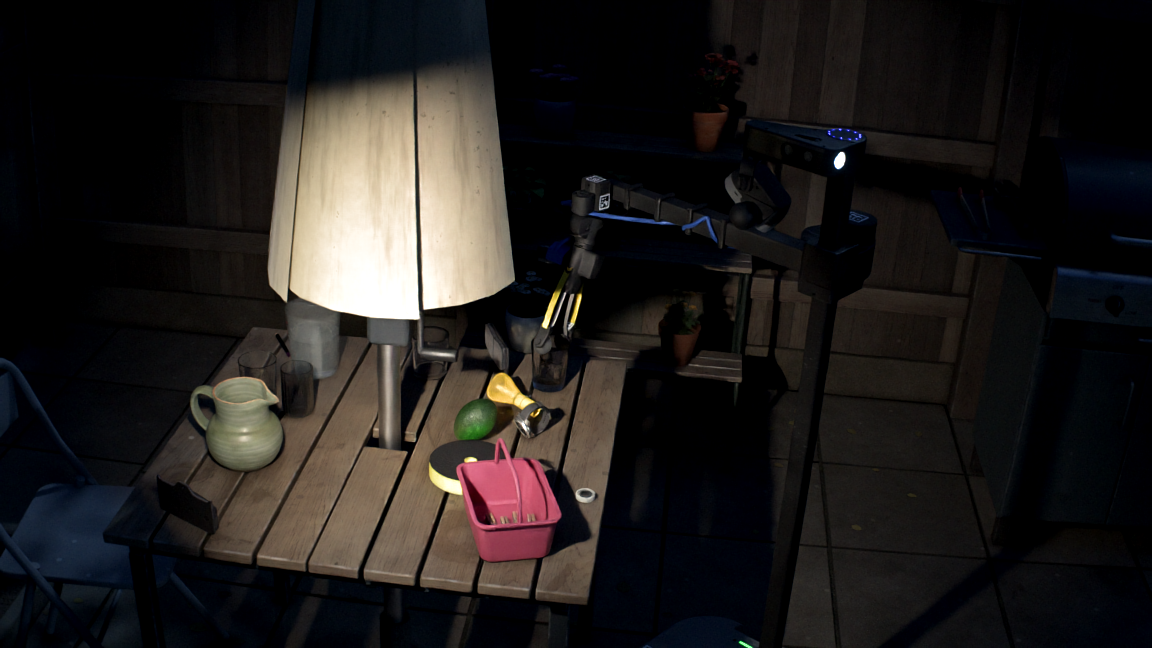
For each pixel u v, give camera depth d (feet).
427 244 7.179
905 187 13.449
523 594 7.048
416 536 7.413
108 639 9.905
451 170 7.121
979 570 11.552
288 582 10.508
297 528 7.393
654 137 12.915
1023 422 11.263
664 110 13.272
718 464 13.034
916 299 13.825
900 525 12.182
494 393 8.804
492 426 8.332
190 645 9.954
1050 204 10.912
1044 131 13.042
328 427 8.451
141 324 14.957
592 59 13.197
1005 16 12.603
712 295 14.175
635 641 10.445
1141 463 11.327
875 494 12.665
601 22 13.041
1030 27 12.319
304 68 6.914
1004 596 11.198
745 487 12.670
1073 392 11.096
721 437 13.523
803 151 7.233
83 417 13.013
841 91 13.092
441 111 6.993
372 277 7.113
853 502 12.515
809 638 10.581
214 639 10.052
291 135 7.101
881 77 13.002
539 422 8.597
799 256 7.891
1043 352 10.966
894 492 12.714
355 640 10.210
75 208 14.430
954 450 13.527
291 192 7.147
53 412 13.053
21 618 8.335
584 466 8.223
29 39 12.954
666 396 14.264
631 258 12.494
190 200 14.246
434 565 7.172
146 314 14.895
